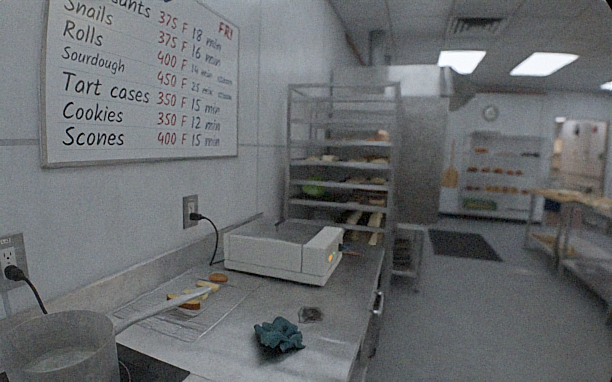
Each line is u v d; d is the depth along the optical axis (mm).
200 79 1165
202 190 1254
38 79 627
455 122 6157
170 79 1018
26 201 632
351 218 1965
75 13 676
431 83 2653
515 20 2775
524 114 5689
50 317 499
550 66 4048
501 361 1913
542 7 2403
